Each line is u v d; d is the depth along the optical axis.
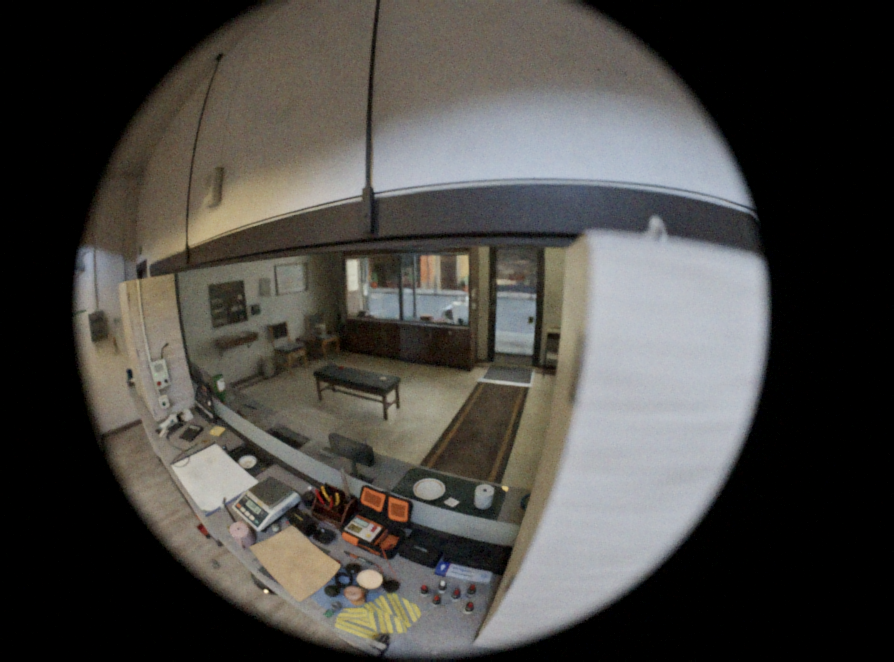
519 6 0.393
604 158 0.437
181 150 1.276
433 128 0.577
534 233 0.527
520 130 0.499
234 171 0.940
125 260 2.234
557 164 0.484
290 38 0.718
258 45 0.814
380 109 0.622
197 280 3.422
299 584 0.533
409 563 0.686
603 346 0.171
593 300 0.170
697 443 0.134
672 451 0.147
